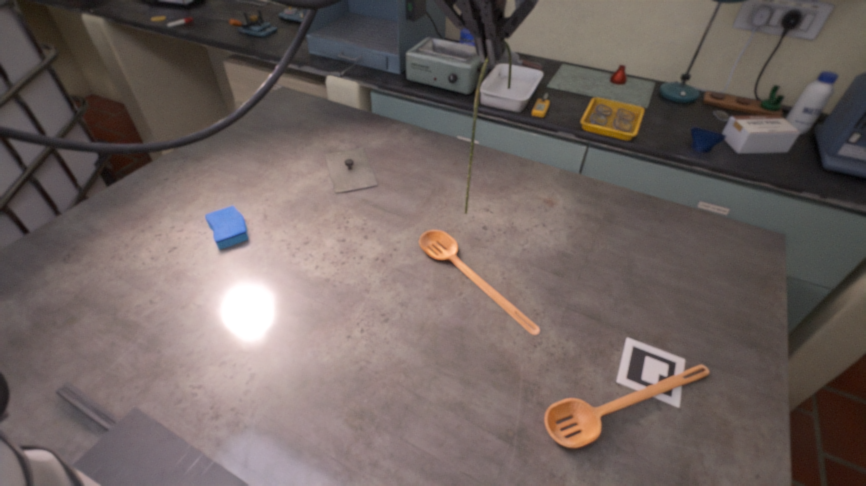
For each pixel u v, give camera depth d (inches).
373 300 34.57
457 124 54.92
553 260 37.79
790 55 49.69
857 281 45.99
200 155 47.98
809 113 46.70
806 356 52.39
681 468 26.20
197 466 24.96
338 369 30.40
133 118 85.18
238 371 30.21
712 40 51.96
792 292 49.27
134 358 30.81
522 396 29.20
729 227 40.97
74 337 31.93
